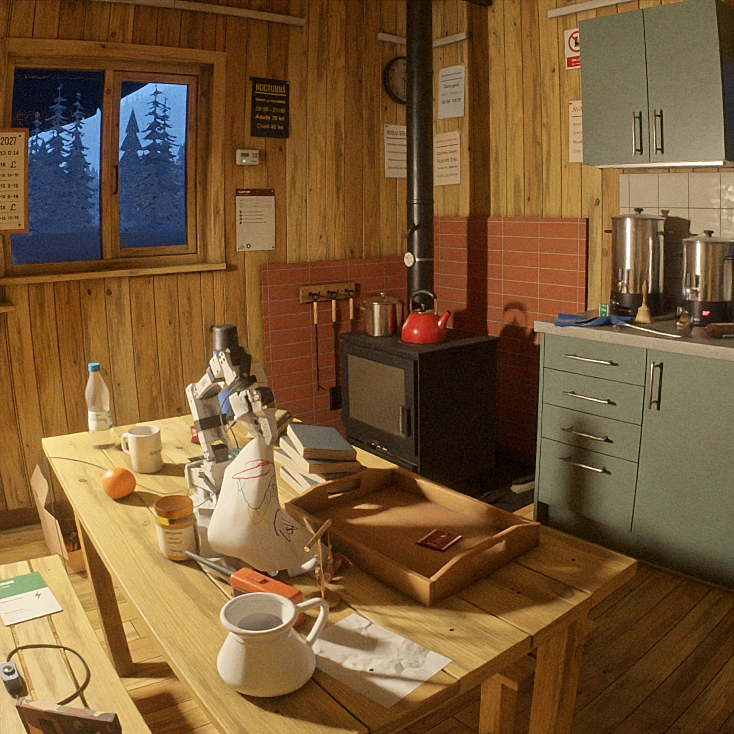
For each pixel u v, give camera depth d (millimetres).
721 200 2452
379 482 1281
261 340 3138
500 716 1108
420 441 2664
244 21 2928
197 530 991
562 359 2426
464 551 1023
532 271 3225
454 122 3597
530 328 3257
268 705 633
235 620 692
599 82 2499
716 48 2096
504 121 3320
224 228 2966
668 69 2257
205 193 2963
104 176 2619
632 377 2194
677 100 2245
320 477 1222
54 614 1149
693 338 2045
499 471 3255
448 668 721
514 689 1055
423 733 1390
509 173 3323
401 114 3624
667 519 2093
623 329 2248
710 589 1988
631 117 2404
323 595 873
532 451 3290
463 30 3487
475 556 1005
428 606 867
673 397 2072
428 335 2756
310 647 721
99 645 1073
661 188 2662
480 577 944
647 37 2307
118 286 2634
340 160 3376
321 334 3344
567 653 967
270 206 3116
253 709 623
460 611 856
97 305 2572
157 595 849
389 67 3491
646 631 1792
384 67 3518
